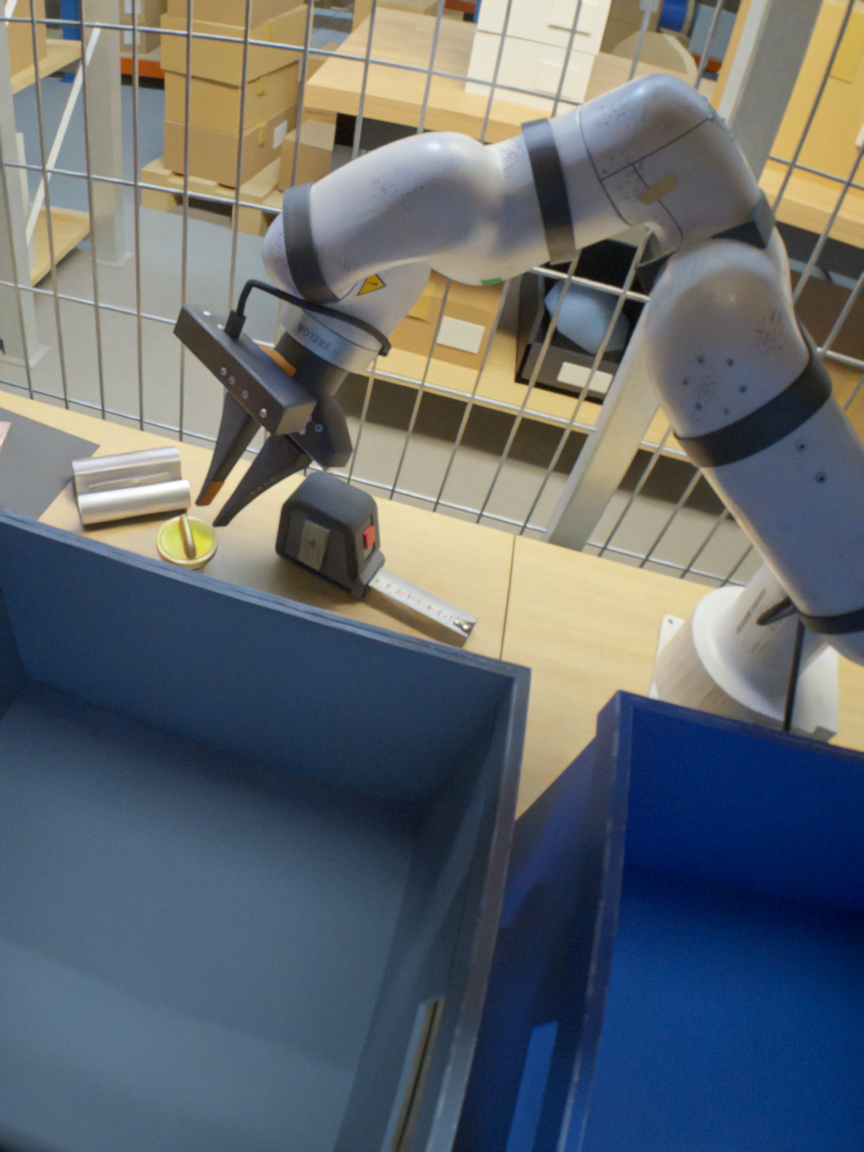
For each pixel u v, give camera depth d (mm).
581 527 755
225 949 435
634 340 638
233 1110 360
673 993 393
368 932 443
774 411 307
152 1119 355
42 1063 377
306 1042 390
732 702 492
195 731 538
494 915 287
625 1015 386
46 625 513
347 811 508
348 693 438
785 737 340
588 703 573
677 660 549
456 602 652
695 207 370
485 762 377
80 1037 390
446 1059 245
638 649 610
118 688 536
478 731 419
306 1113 358
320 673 434
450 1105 229
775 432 310
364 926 446
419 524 719
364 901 459
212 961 429
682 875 452
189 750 543
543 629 629
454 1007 265
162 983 418
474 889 309
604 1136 330
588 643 617
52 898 457
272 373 518
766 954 401
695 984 395
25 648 549
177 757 538
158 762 535
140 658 496
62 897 458
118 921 447
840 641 343
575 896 329
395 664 404
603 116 381
